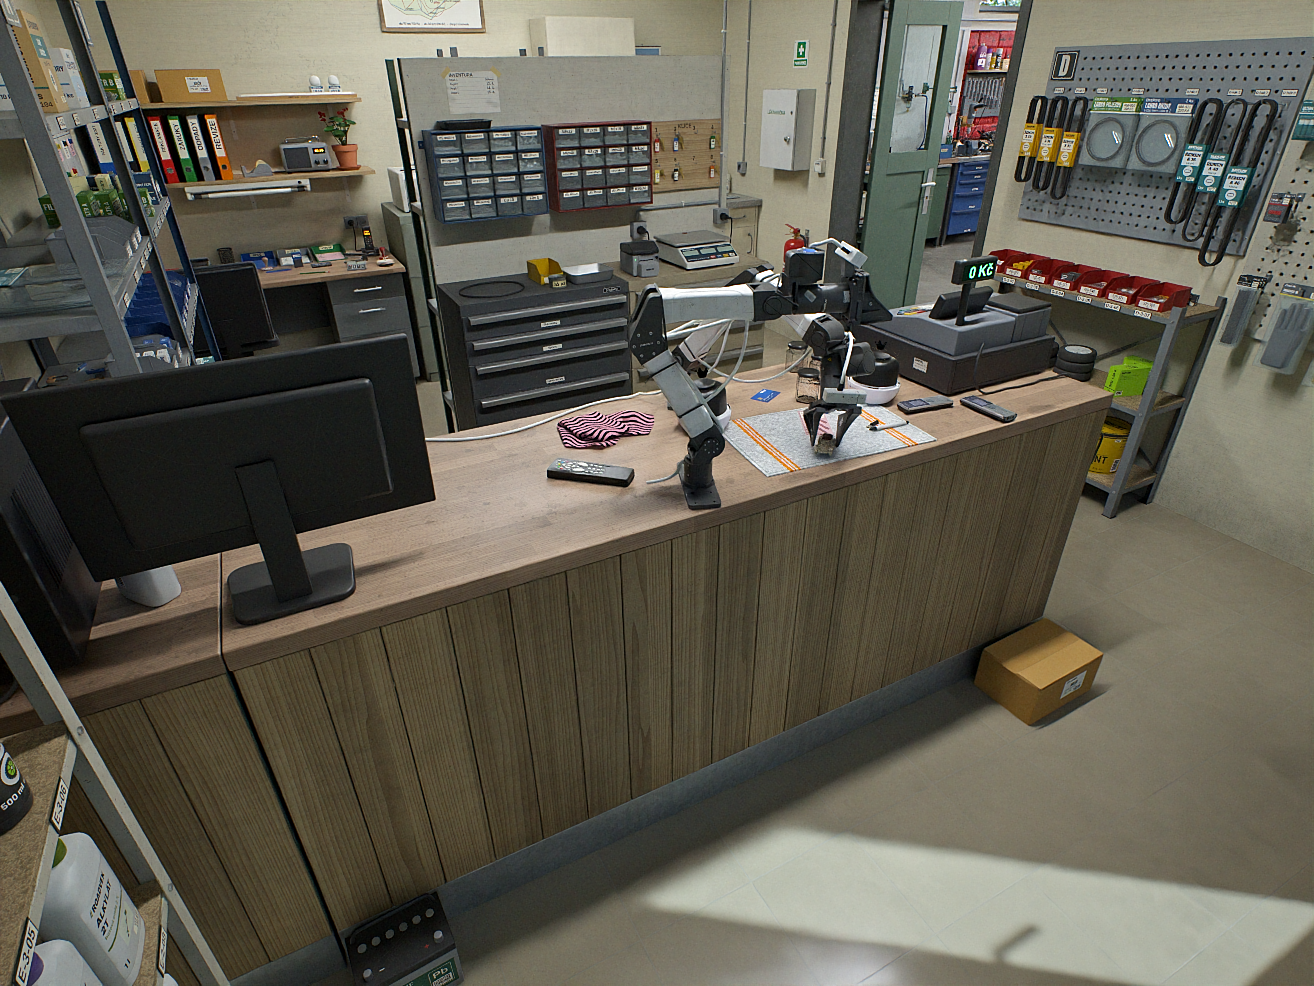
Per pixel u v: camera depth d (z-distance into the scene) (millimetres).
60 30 3705
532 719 1553
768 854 1845
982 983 1577
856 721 2171
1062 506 2171
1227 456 2981
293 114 4296
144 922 1058
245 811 1323
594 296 3169
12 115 1472
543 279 3183
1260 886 1752
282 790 1340
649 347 1402
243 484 1153
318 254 4614
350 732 1353
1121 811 1934
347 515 1300
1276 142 2580
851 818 1929
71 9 1993
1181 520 3158
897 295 5163
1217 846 1843
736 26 5085
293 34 4135
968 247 8002
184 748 1214
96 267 1470
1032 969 1599
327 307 4670
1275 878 1768
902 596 1992
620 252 3347
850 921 1696
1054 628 2343
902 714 2237
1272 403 2798
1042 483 2066
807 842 1871
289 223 4527
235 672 1196
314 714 1300
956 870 1800
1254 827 1887
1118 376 3024
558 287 3121
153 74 3938
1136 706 2249
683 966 1617
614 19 4585
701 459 1539
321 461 1204
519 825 1683
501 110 3045
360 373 1186
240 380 1108
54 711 941
